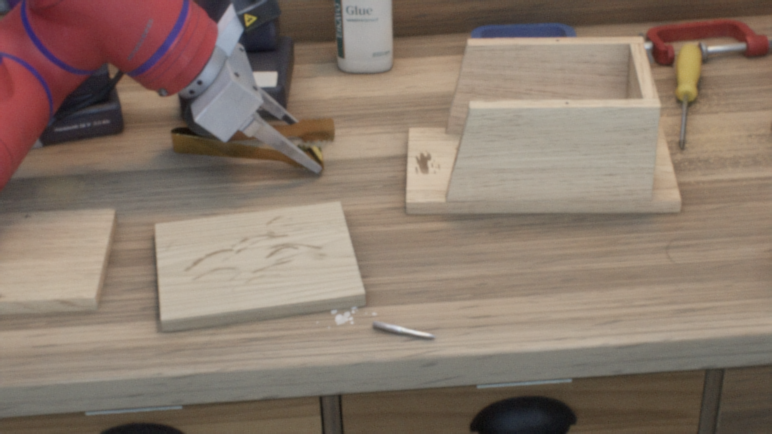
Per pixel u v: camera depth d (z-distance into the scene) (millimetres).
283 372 1222
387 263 1342
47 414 1232
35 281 1309
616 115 1338
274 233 1364
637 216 1396
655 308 1271
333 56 1709
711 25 1709
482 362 1232
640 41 1446
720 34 1718
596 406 1320
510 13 1740
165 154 1525
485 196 1397
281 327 1264
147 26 1332
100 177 1489
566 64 1460
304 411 1298
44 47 1339
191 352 1238
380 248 1363
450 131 1511
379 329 1257
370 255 1354
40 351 1245
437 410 1309
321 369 1224
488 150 1366
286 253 1335
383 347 1236
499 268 1330
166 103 1622
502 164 1374
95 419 1285
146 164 1509
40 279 1312
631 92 1431
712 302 1275
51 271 1322
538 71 1466
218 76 1392
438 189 1422
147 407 1235
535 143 1359
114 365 1226
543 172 1378
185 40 1355
